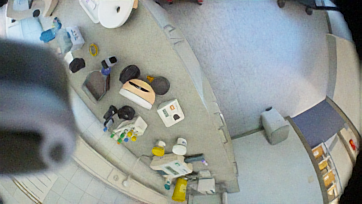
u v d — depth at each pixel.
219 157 0.534
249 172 0.997
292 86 0.892
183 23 0.929
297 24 0.479
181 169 0.566
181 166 0.552
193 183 0.849
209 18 0.840
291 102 0.999
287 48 0.702
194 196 1.143
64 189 0.275
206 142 0.484
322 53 0.423
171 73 0.342
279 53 0.778
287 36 0.630
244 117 1.352
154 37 0.288
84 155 0.417
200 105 0.382
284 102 1.043
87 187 0.381
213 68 1.120
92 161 0.439
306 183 0.360
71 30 0.269
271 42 0.756
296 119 1.085
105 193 0.444
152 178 0.783
